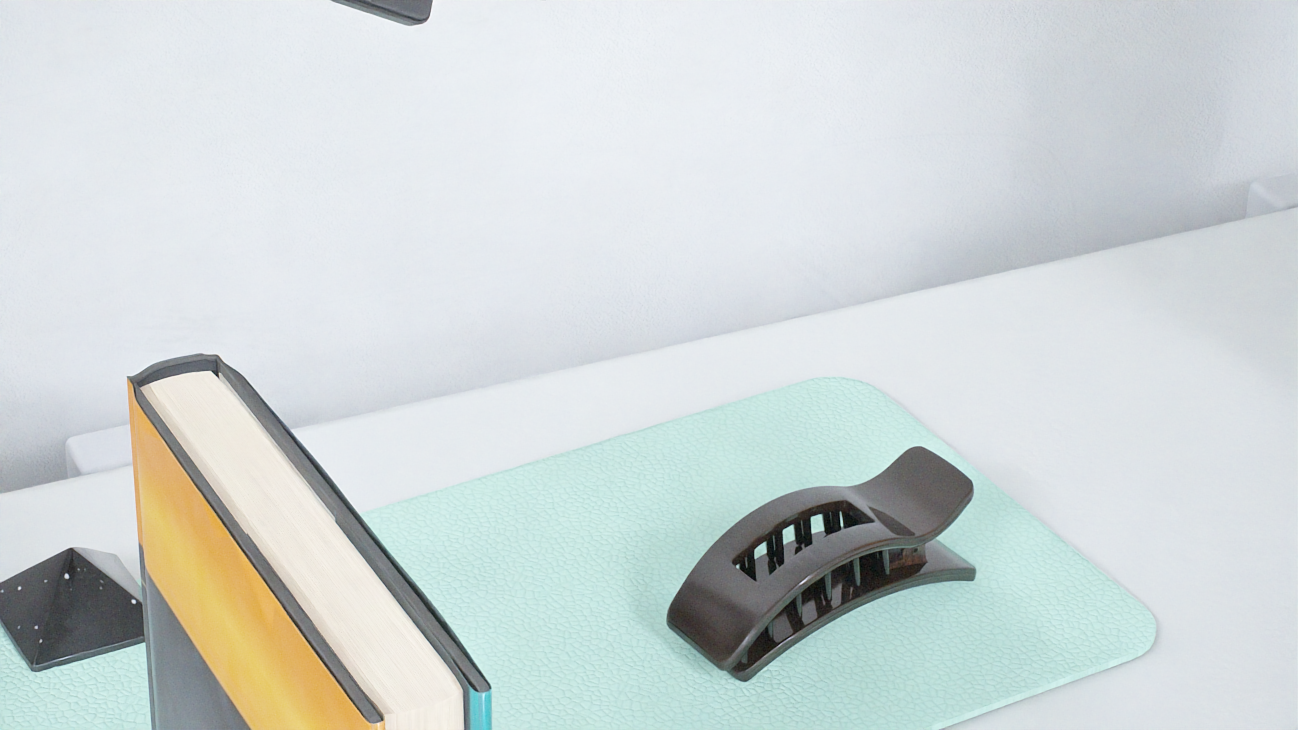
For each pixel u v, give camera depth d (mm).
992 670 1124
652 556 1179
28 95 1248
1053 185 1490
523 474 1223
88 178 1277
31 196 1270
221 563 788
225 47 1274
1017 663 1128
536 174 1366
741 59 1382
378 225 1345
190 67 1272
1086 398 1283
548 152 1363
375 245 1349
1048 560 1181
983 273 1498
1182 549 1195
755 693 1110
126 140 1276
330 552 775
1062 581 1170
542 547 1182
